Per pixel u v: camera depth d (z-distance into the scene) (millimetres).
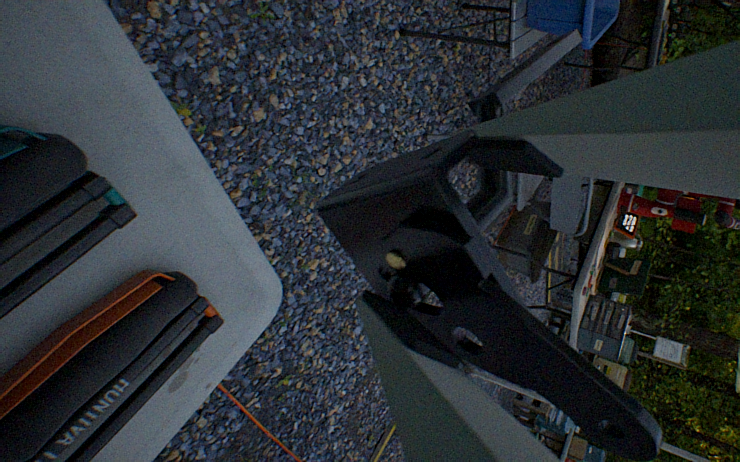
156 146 347
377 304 103
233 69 1235
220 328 440
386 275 122
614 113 70
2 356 296
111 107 315
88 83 300
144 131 337
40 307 307
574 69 4537
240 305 455
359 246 119
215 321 405
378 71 1799
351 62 1647
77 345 317
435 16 2085
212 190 398
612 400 89
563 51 159
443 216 92
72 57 290
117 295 335
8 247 267
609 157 78
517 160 99
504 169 112
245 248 444
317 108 1553
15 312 296
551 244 3926
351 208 110
